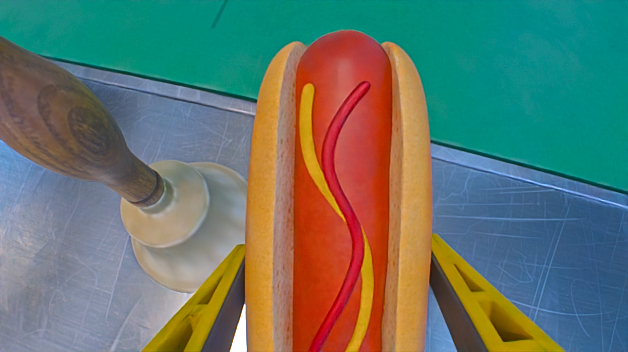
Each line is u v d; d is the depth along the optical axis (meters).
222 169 0.213
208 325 0.067
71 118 0.080
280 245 0.082
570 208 0.218
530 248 0.209
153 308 0.192
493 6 0.275
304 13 0.266
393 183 0.080
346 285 0.076
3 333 0.183
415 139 0.075
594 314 0.195
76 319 0.189
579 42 0.266
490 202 0.219
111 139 0.097
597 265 0.205
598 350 0.188
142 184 0.127
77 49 0.251
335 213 0.076
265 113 0.078
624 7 0.284
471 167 0.227
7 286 0.193
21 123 0.072
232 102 0.238
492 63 0.254
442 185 0.222
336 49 0.075
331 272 0.077
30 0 0.270
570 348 0.188
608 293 0.199
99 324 0.188
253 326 0.082
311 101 0.076
